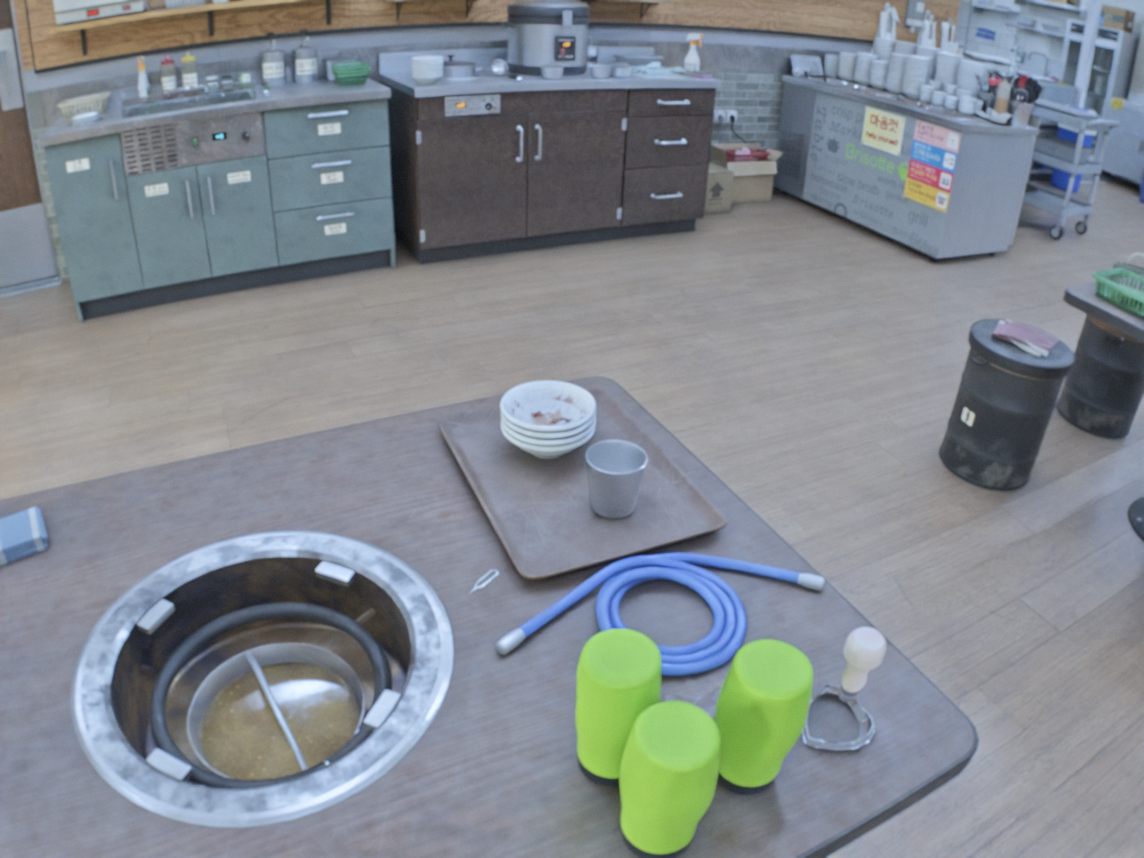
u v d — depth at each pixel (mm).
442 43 3845
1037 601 1840
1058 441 2533
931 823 1313
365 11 3560
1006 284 3925
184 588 816
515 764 646
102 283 3051
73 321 3114
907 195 4145
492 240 3755
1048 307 3679
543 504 960
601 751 599
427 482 996
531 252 3914
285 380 2700
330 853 557
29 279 3474
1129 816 1273
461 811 602
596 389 1186
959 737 668
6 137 3100
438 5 3702
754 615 812
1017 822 1295
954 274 3989
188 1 2995
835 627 797
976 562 1977
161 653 802
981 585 1898
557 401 1079
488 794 618
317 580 882
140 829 549
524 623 793
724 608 808
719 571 871
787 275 3790
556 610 797
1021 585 1895
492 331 3094
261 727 782
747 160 4783
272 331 3044
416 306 3288
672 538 913
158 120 2823
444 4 3713
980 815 1318
